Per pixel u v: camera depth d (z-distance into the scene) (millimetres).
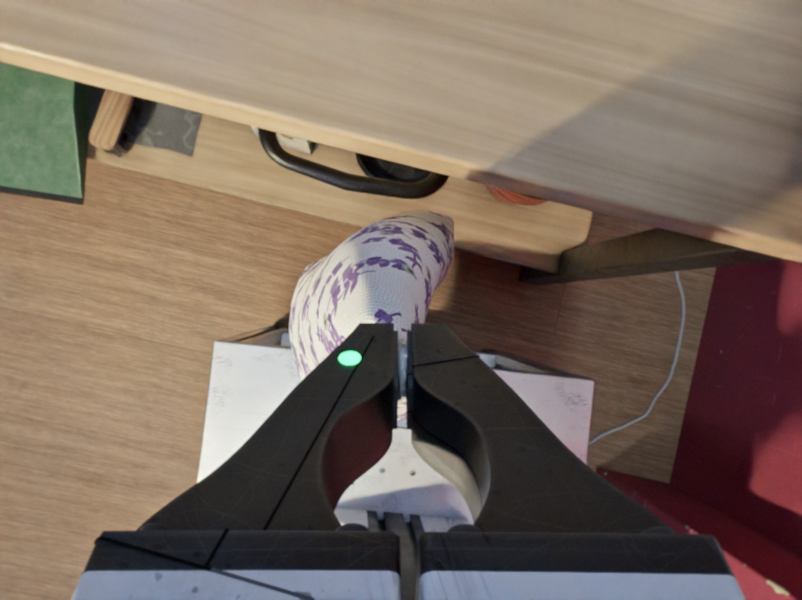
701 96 328
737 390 1092
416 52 318
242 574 83
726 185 328
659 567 85
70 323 1153
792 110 332
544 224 975
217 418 706
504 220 971
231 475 109
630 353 1229
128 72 307
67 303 1153
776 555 851
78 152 895
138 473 1157
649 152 326
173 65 309
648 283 1234
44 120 919
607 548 87
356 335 145
